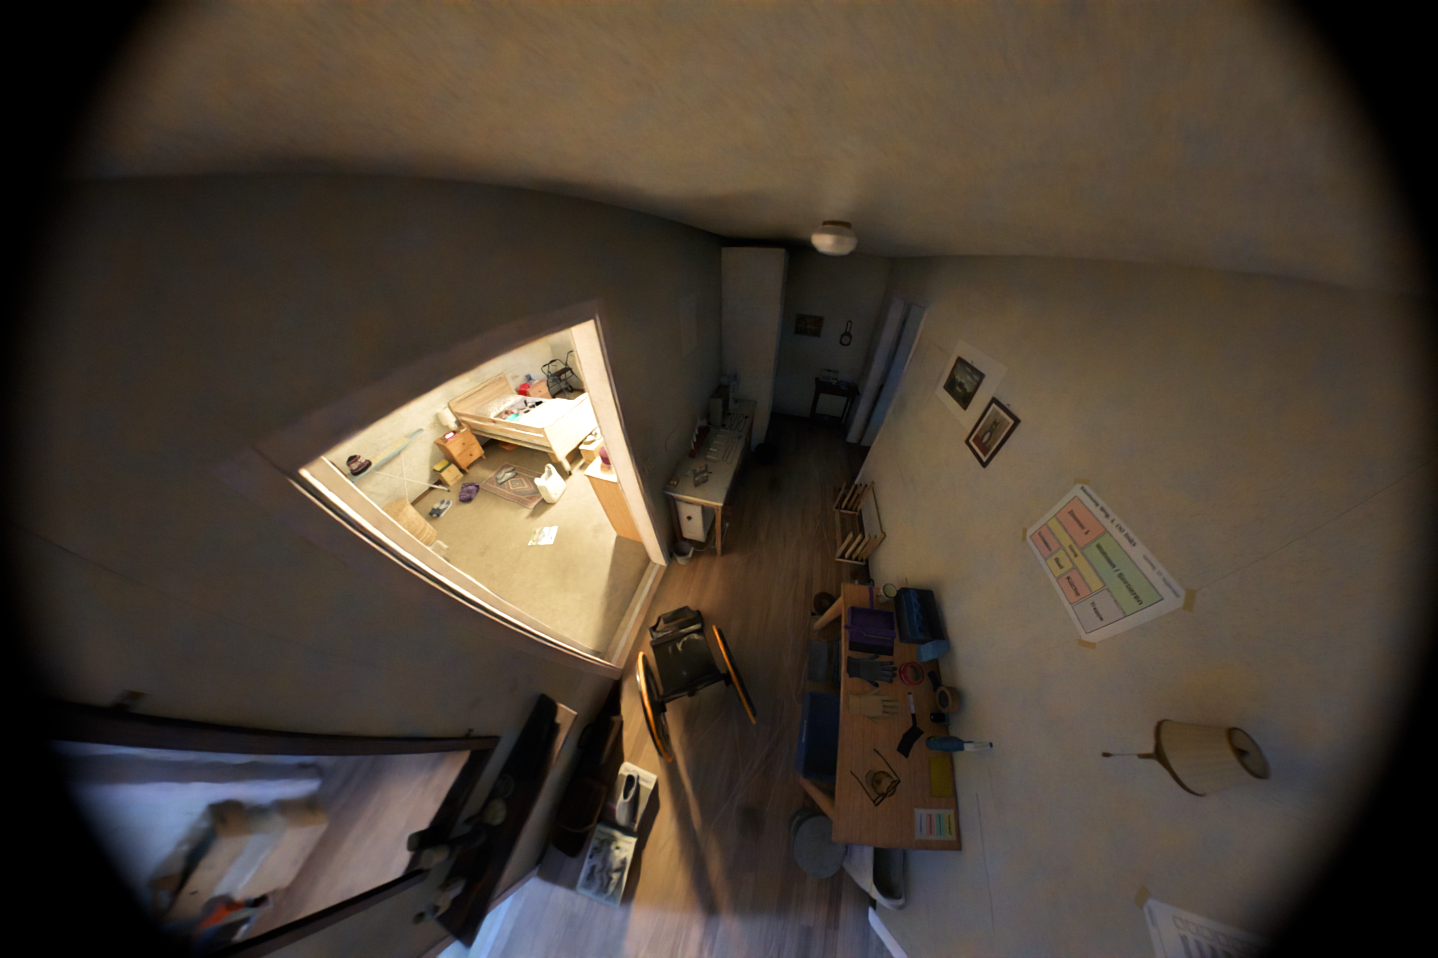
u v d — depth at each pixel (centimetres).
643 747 115.9
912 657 97.8
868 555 204.8
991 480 93.0
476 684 53.2
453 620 47.9
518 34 10.1
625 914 53.4
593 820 77.0
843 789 63.0
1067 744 33.7
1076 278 53.1
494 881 31.8
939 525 125.5
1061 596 51.4
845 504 254.4
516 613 88.2
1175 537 26.9
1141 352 36.3
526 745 61.9
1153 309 32.1
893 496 190.2
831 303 284.3
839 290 272.1
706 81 20.0
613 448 130.1
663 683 119.2
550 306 66.5
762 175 53.3
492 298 49.2
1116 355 43.1
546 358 429.0
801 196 69.4
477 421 303.9
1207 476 22.4
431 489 266.6
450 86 12.8
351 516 28.9
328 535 24.9
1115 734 25.3
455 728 44.7
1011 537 76.6
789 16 11.1
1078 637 42.7
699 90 21.6
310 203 15.0
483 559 204.1
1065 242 44.8
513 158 31.2
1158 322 31.4
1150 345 33.9
